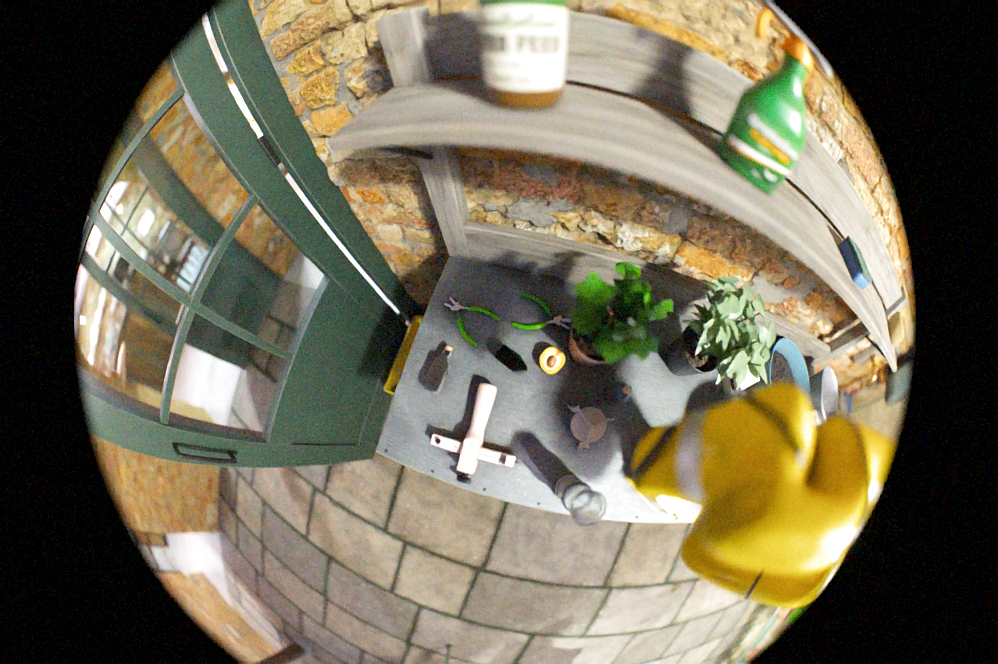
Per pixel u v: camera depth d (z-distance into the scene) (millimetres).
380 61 265
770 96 63
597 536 1017
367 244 836
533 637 744
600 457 460
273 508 1087
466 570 988
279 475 1193
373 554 1018
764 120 85
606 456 459
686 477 132
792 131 67
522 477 458
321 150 485
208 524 784
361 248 811
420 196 593
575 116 178
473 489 454
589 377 525
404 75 241
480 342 571
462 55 220
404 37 182
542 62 137
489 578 961
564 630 749
